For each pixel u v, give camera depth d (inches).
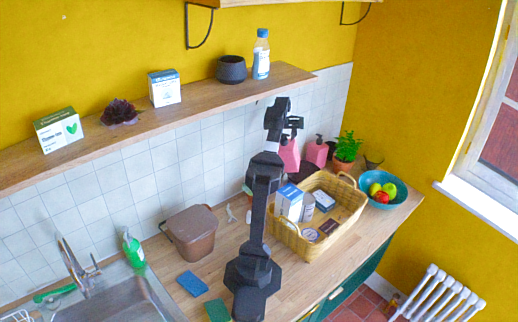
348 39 57.45
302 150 64.91
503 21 38.92
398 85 55.61
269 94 39.03
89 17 27.25
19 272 33.65
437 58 47.18
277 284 42.20
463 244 54.14
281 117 41.02
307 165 63.15
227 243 48.28
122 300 42.38
